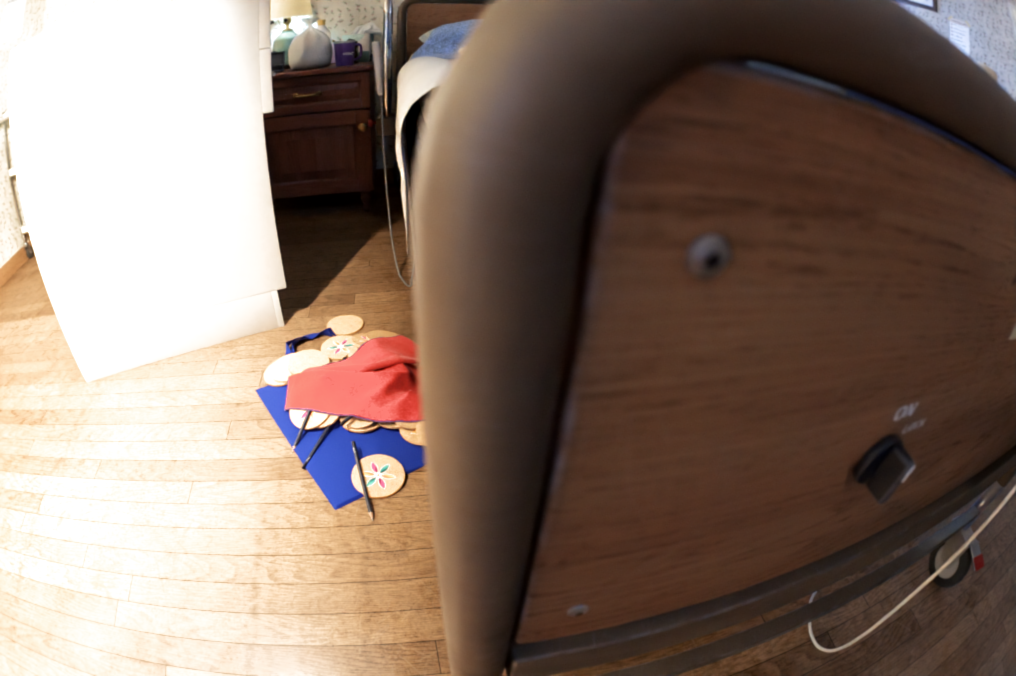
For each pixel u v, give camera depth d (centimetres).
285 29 162.9
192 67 80.0
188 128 87.4
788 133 10.1
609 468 16.3
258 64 87.7
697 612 30.0
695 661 44.6
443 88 9.0
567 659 28.8
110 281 94.3
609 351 13.1
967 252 14.0
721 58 8.7
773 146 10.3
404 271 154.7
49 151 69.7
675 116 9.5
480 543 16.2
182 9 70.6
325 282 147.4
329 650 60.0
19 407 89.8
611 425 15.0
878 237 12.6
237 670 54.1
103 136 76.6
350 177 184.1
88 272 89.7
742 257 12.1
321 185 183.0
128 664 48.8
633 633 28.9
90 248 87.4
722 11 7.4
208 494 80.9
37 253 79.0
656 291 12.2
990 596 54.7
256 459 89.5
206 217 100.8
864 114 10.0
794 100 9.6
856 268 13.1
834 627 61.2
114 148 79.6
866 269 13.3
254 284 116.5
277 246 114.5
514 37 7.8
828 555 33.0
